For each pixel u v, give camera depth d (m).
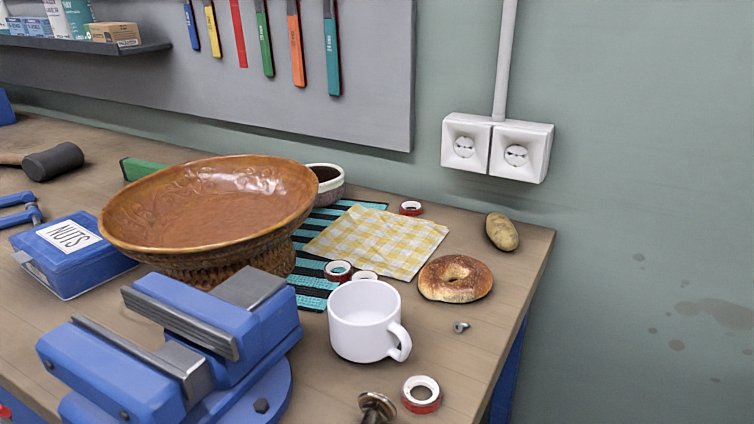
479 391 0.482
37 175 0.993
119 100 1.240
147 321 0.591
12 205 0.907
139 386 0.327
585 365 0.876
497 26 0.695
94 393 0.342
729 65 0.577
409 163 0.881
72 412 0.356
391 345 0.510
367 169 0.939
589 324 0.834
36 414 0.528
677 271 0.716
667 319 0.757
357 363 0.520
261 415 0.439
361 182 0.962
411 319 0.585
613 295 0.787
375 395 0.431
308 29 0.842
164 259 0.523
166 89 1.121
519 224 0.802
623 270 0.759
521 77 0.710
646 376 0.821
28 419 0.567
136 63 1.136
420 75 0.792
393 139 0.852
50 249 0.650
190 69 1.047
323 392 0.484
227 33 0.945
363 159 0.933
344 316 0.563
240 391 0.446
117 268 0.678
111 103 1.302
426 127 0.830
